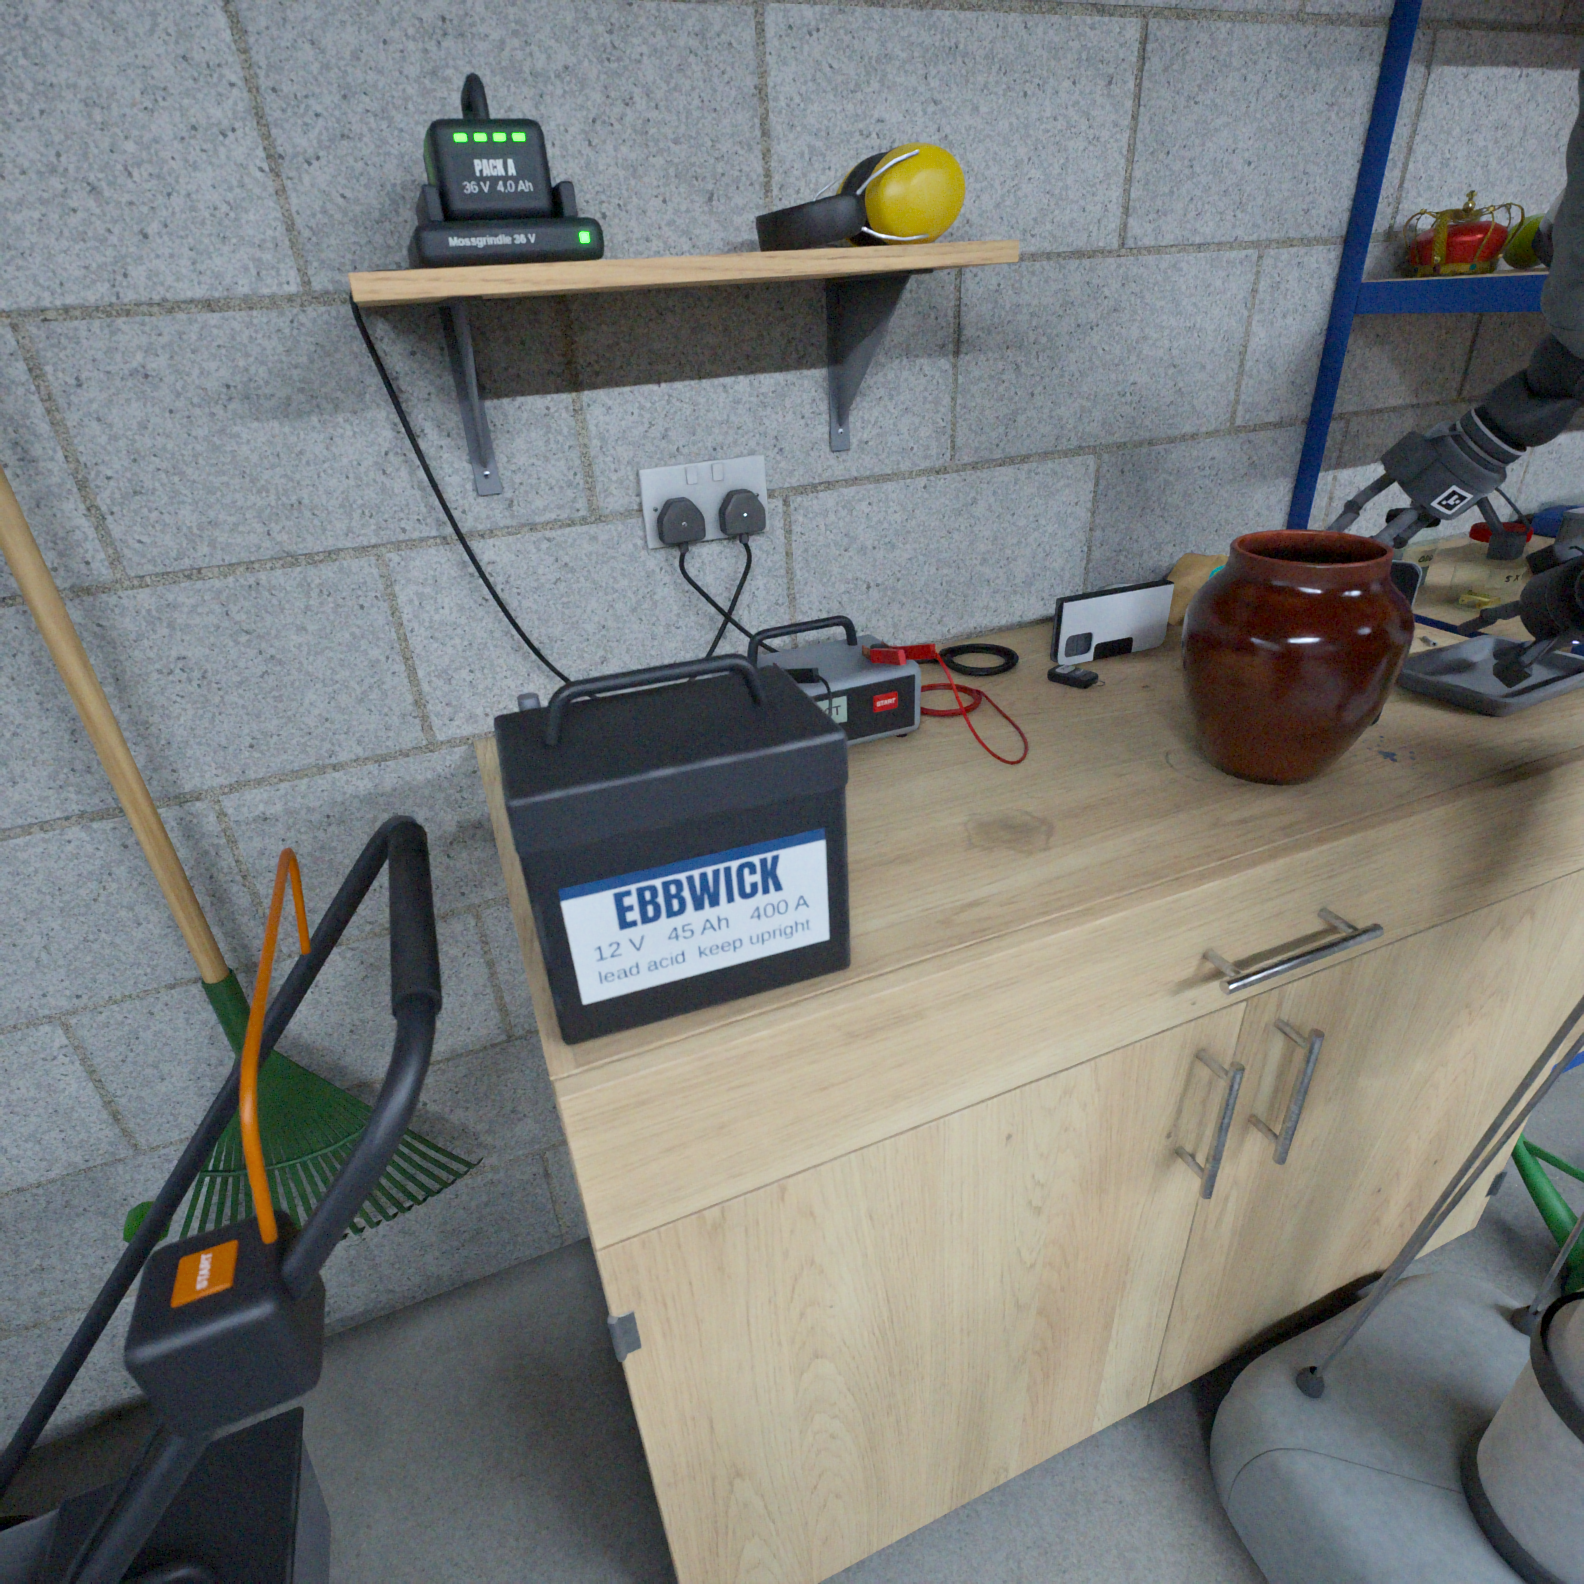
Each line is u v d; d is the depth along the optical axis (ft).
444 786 3.431
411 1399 4.121
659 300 2.988
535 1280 4.593
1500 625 3.789
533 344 2.907
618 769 1.716
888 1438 2.960
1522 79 3.878
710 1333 2.345
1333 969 2.744
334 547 2.938
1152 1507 3.592
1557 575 2.865
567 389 3.000
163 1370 1.571
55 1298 3.744
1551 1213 4.225
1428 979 3.005
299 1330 1.688
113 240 2.427
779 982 2.042
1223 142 3.491
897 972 2.096
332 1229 1.648
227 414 2.682
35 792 2.918
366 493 2.907
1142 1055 2.550
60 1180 3.534
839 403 3.339
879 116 3.002
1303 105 3.551
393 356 2.778
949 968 2.098
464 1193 4.324
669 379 3.105
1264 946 2.546
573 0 2.573
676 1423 2.463
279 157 2.483
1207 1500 3.601
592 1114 1.866
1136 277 3.595
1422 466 2.824
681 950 1.910
